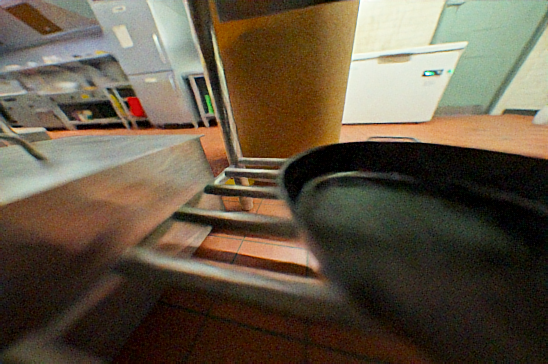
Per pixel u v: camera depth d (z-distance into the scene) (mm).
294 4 243
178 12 1816
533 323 83
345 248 130
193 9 238
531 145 879
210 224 181
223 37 423
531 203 160
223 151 1102
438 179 221
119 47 1774
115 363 204
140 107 2326
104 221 177
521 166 166
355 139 1214
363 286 59
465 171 202
